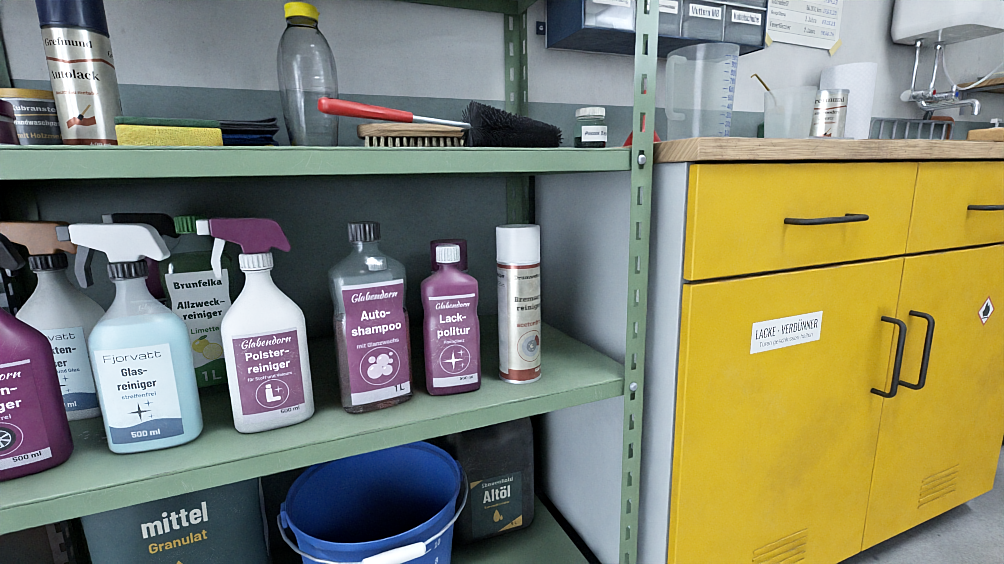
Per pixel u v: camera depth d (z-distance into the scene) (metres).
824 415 0.856
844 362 0.851
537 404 0.686
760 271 0.730
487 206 1.066
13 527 0.474
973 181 0.904
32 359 0.504
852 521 0.954
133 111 0.798
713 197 0.668
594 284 0.904
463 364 0.681
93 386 0.635
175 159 0.471
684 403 0.719
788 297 0.764
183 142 0.518
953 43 1.483
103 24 0.593
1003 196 0.953
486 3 0.975
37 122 0.607
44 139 0.614
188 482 0.528
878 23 1.435
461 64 0.989
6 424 0.497
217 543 0.797
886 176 0.803
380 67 0.931
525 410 0.680
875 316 0.861
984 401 1.075
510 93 1.040
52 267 0.608
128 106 0.795
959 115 1.669
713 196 0.667
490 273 1.098
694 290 0.685
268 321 0.576
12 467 0.505
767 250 0.727
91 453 0.558
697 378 0.718
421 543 0.689
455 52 0.980
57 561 0.868
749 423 0.782
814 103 1.157
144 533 0.751
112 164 0.453
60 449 0.531
